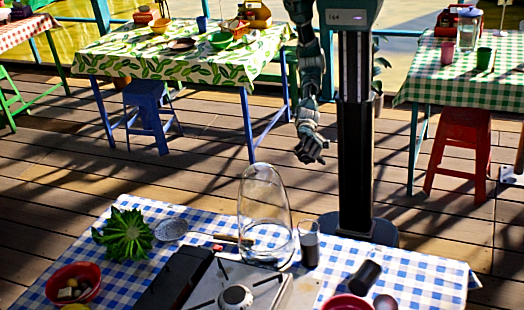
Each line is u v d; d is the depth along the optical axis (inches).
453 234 101.30
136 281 58.99
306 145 58.96
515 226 101.31
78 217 118.31
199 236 64.51
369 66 73.41
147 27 139.10
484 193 107.35
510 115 136.93
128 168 134.10
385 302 51.89
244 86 111.69
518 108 91.40
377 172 121.39
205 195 120.61
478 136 101.47
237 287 51.26
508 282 89.83
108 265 61.70
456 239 100.05
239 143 138.94
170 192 123.08
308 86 70.21
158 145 136.05
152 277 59.28
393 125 138.64
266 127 144.89
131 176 130.73
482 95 93.06
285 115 145.17
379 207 110.49
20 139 153.84
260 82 166.26
